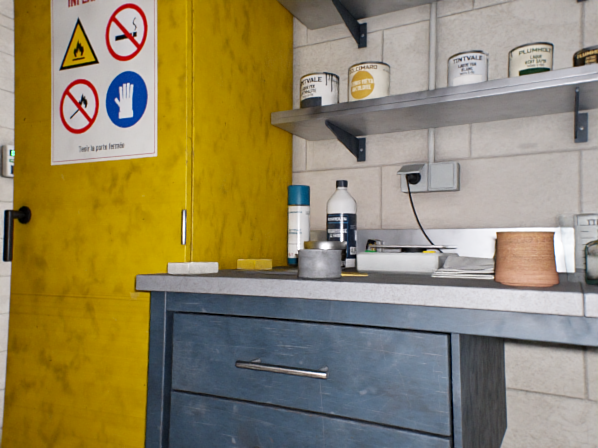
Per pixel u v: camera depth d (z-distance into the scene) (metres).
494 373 1.115
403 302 0.766
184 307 0.990
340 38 1.604
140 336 1.232
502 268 0.781
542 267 0.755
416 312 0.787
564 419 1.292
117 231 1.280
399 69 1.510
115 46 1.302
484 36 1.408
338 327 0.848
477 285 0.763
